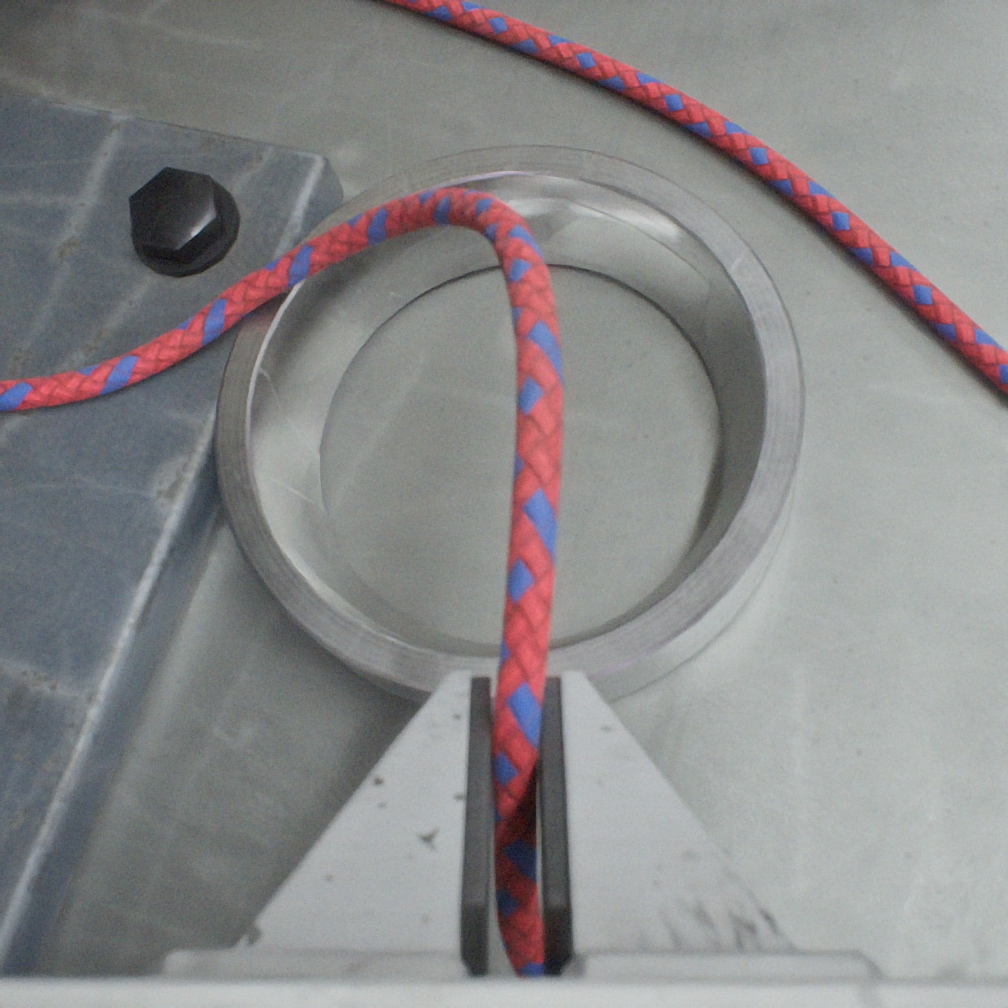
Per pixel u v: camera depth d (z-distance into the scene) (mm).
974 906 159
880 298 187
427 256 193
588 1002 64
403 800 106
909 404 181
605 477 184
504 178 184
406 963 89
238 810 177
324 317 188
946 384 181
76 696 173
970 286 185
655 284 188
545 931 101
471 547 184
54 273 196
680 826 104
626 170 180
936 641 170
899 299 186
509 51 211
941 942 158
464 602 181
